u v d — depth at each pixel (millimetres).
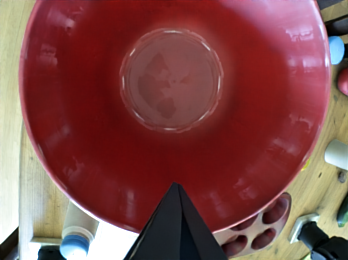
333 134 396
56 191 297
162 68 275
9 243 392
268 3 180
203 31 263
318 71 178
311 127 192
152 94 283
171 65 277
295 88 211
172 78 282
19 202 288
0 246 377
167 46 269
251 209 195
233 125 282
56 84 160
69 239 213
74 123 187
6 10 767
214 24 249
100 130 226
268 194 198
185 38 270
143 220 183
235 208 204
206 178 249
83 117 203
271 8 183
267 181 210
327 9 1113
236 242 406
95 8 164
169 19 247
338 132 400
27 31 108
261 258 470
